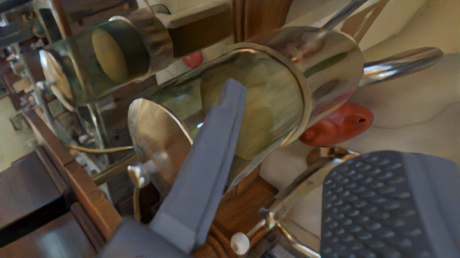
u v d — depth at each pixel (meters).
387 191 0.077
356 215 0.080
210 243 0.621
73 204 0.437
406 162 0.080
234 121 0.091
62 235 0.408
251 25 0.367
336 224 0.084
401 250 0.067
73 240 0.393
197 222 0.070
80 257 0.366
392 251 0.067
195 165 0.081
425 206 0.070
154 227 0.070
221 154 0.082
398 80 0.326
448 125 0.319
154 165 0.252
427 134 0.332
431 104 0.319
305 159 0.472
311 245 0.545
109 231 0.305
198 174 0.079
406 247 0.066
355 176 0.088
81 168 0.398
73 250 0.380
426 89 0.316
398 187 0.076
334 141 0.369
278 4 0.362
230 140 0.087
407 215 0.070
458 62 0.296
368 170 0.086
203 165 0.081
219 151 0.083
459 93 0.304
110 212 0.321
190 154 0.092
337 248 0.078
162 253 0.056
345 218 0.083
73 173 0.397
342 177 0.094
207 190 0.075
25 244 0.423
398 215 0.072
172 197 0.076
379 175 0.082
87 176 0.381
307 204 0.511
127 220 0.061
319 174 0.406
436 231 0.066
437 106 0.317
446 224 0.067
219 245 0.594
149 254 0.056
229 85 0.105
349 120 0.344
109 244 0.058
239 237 0.405
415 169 0.078
